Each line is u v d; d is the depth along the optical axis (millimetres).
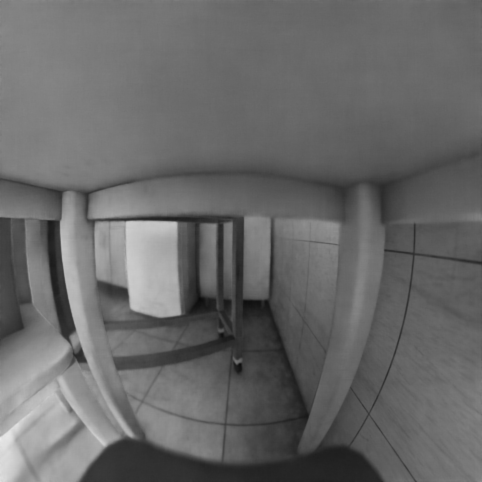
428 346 68
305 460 52
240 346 569
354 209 151
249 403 419
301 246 600
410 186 83
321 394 192
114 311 801
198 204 161
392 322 142
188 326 902
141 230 835
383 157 79
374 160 88
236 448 251
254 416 364
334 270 347
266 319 1073
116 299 980
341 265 184
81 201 133
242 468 52
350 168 115
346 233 171
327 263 386
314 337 420
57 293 172
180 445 225
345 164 111
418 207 75
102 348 164
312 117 68
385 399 109
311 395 359
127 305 952
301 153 111
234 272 551
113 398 153
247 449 249
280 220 979
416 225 111
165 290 858
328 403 166
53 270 165
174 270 856
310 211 168
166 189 157
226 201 162
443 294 62
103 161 86
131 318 804
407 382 82
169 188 158
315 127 76
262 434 297
